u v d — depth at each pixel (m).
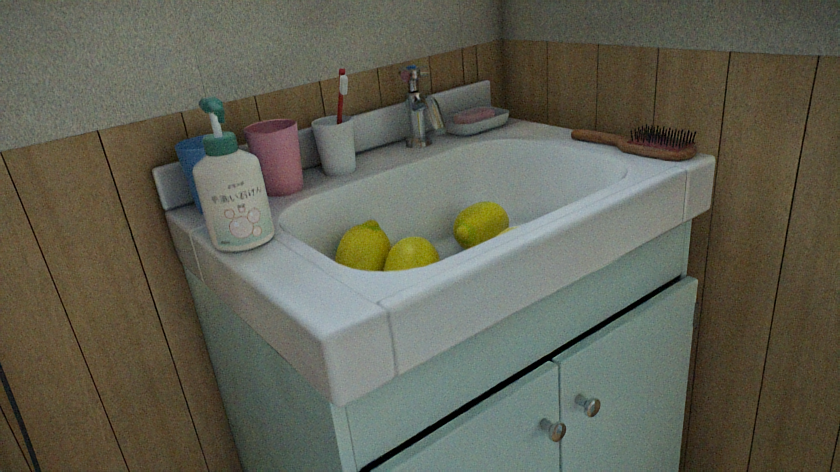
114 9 0.764
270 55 0.894
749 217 0.885
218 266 0.727
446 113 1.091
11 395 0.744
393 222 0.925
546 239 0.674
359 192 0.894
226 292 0.738
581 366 0.797
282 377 0.688
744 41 0.812
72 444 0.889
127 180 0.829
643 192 0.759
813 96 0.770
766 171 0.845
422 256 0.797
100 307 0.856
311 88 0.946
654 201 0.777
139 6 0.779
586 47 1.006
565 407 0.803
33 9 0.718
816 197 0.806
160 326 0.914
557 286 0.709
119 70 0.786
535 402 0.759
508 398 0.724
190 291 0.921
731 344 0.978
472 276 0.621
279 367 0.684
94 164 0.800
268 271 0.660
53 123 0.761
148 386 0.931
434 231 0.965
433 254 0.813
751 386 0.975
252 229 0.704
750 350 0.955
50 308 0.819
